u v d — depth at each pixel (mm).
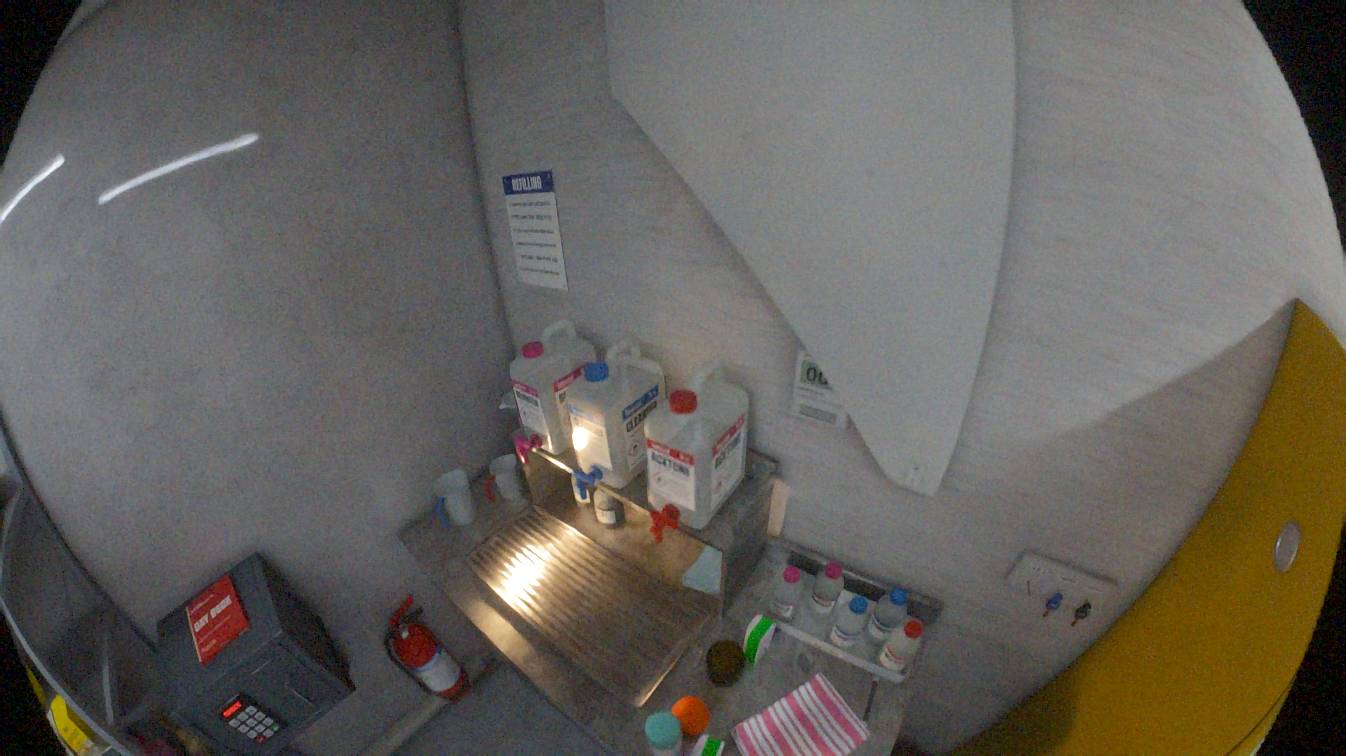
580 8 653
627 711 720
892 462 681
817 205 561
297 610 804
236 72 486
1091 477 485
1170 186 273
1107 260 374
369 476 1031
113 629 370
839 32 428
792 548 955
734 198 631
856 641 800
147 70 310
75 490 358
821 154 522
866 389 651
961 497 655
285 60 562
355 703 1065
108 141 299
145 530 521
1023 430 541
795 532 950
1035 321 473
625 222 845
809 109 500
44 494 272
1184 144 234
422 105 866
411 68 803
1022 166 402
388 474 1081
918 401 604
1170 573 389
